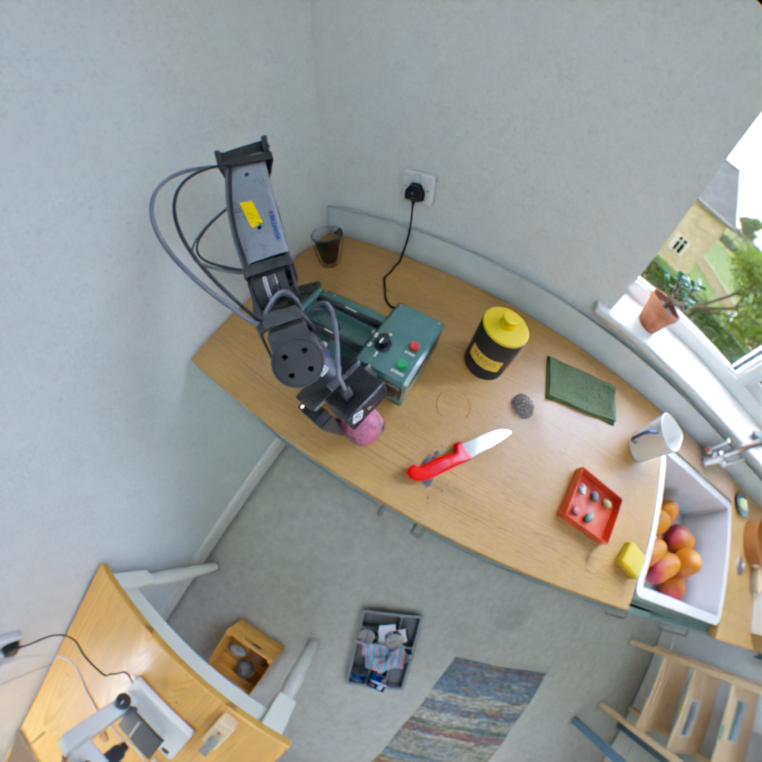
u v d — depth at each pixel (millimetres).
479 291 684
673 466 454
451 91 305
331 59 309
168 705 237
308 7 186
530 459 476
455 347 595
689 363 423
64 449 307
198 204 396
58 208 156
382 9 178
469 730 572
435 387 549
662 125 132
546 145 307
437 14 165
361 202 686
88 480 382
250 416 995
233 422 908
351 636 927
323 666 829
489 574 1068
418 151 470
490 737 524
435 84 304
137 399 484
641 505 400
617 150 223
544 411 524
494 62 214
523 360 583
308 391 411
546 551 387
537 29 126
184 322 534
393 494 454
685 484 446
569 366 569
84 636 271
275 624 935
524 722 547
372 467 476
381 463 479
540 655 782
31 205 116
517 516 426
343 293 669
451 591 1039
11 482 182
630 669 562
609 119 188
